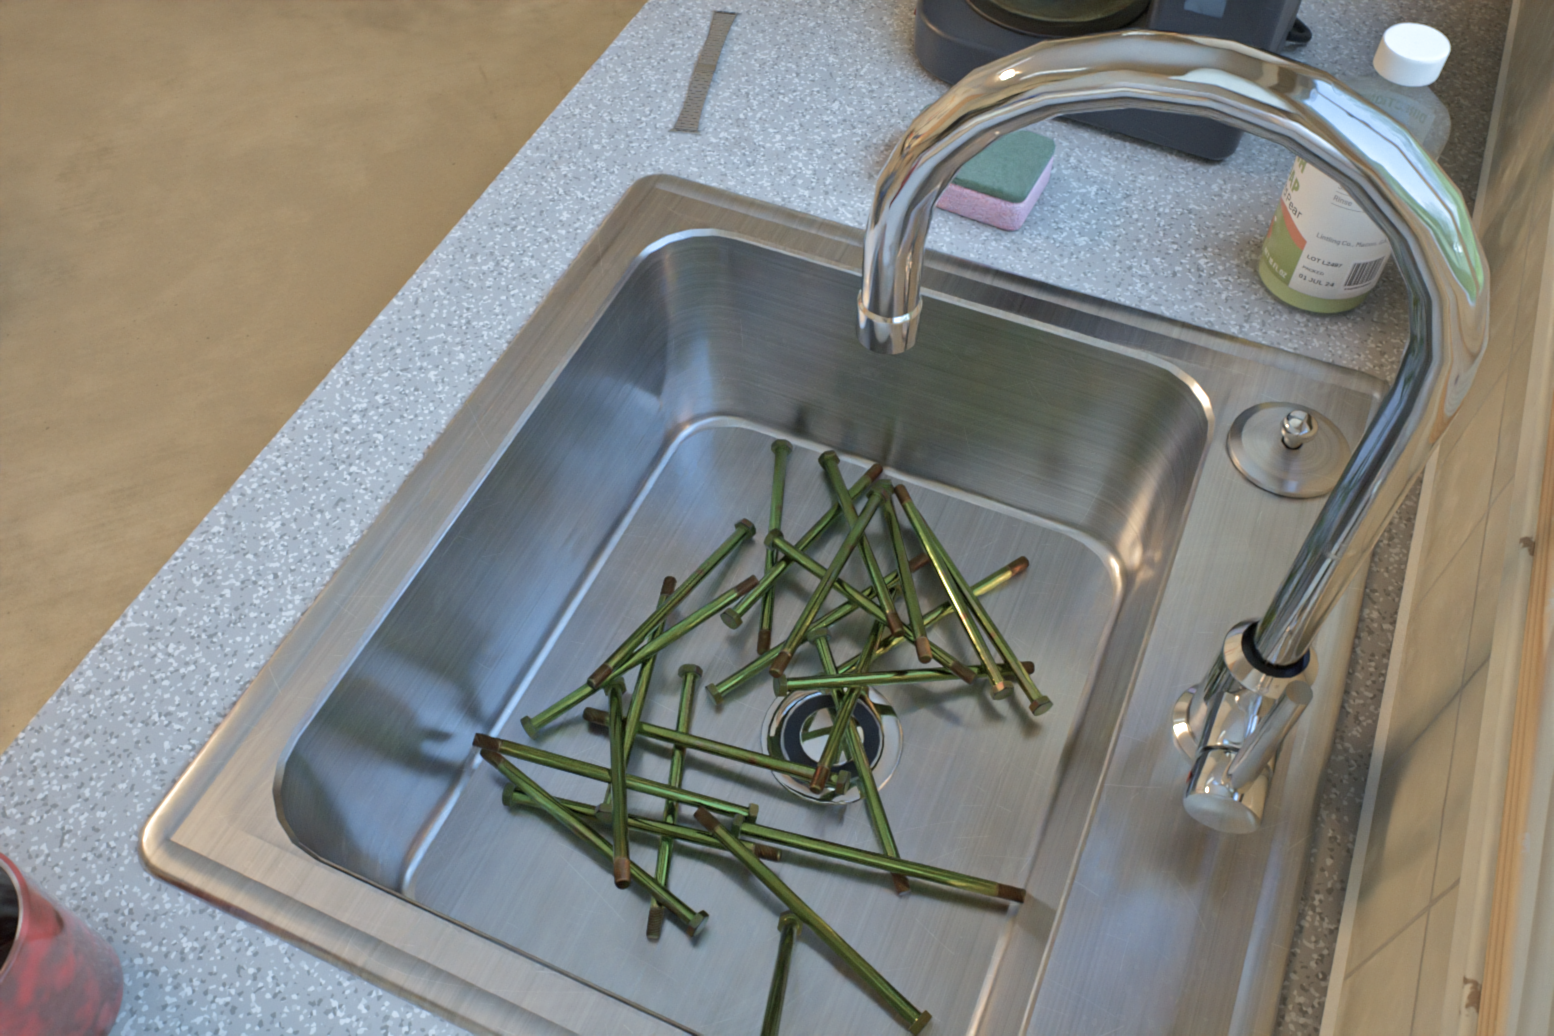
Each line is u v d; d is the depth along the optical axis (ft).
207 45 8.263
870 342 1.667
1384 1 3.286
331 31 8.338
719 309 2.963
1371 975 1.724
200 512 6.088
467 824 2.606
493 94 7.935
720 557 2.909
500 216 2.844
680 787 2.622
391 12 8.455
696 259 2.854
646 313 2.857
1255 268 2.724
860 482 3.060
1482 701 1.663
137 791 2.056
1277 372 2.541
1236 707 1.876
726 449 3.167
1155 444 2.693
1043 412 2.791
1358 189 1.229
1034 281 2.690
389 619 2.259
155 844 1.990
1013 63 1.306
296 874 1.965
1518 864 1.263
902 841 2.576
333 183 7.462
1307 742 2.071
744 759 2.605
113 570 5.901
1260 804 1.802
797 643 2.646
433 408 2.520
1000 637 2.771
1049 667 2.803
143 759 2.088
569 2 8.501
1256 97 1.203
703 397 3.161
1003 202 2.742
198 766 2.066
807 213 2.824
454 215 7.290
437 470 2.416
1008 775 2.656
